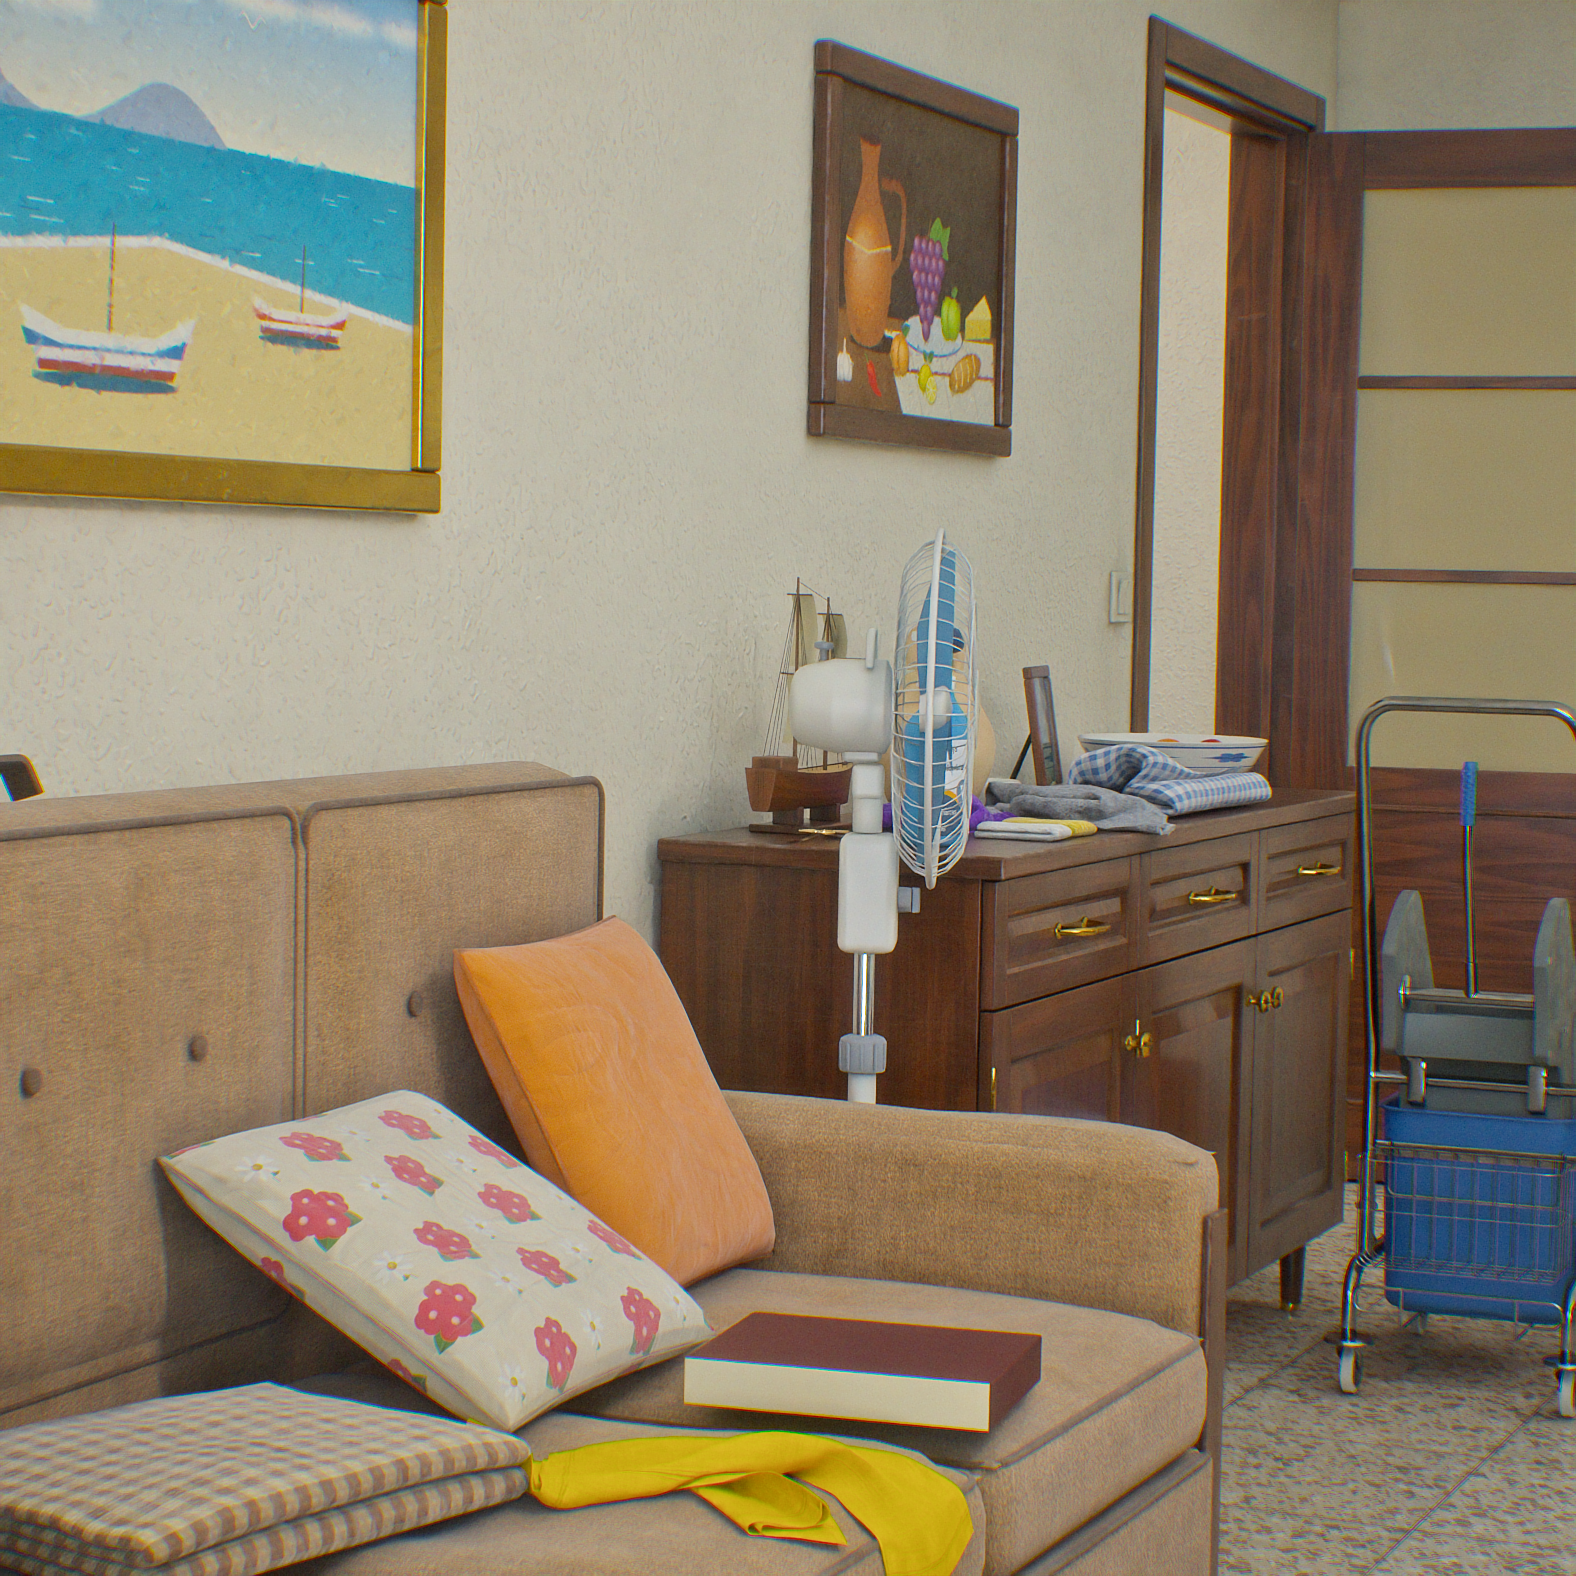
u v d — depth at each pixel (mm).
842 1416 2994
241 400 3416
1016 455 5402
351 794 3343
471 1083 3497
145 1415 2709
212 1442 2618
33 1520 2463
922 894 4153
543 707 4039
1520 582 6652
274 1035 3169
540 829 3607
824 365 4660
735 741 4517
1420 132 6662
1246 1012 5064
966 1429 2964
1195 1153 3573
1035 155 5422
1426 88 6873
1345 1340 4974
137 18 3230
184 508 3360
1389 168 6684
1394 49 6896
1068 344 5594
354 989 3288
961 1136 3653
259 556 3483
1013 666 5430
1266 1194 5211
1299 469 6769
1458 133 6639
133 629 3292
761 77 4502
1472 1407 4951
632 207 4188
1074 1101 4402
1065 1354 3307
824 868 4192
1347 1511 4380
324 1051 3266
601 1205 3357
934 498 5103
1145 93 5886
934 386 5047
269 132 3440
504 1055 3379
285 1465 2542
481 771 3618
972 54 5164
